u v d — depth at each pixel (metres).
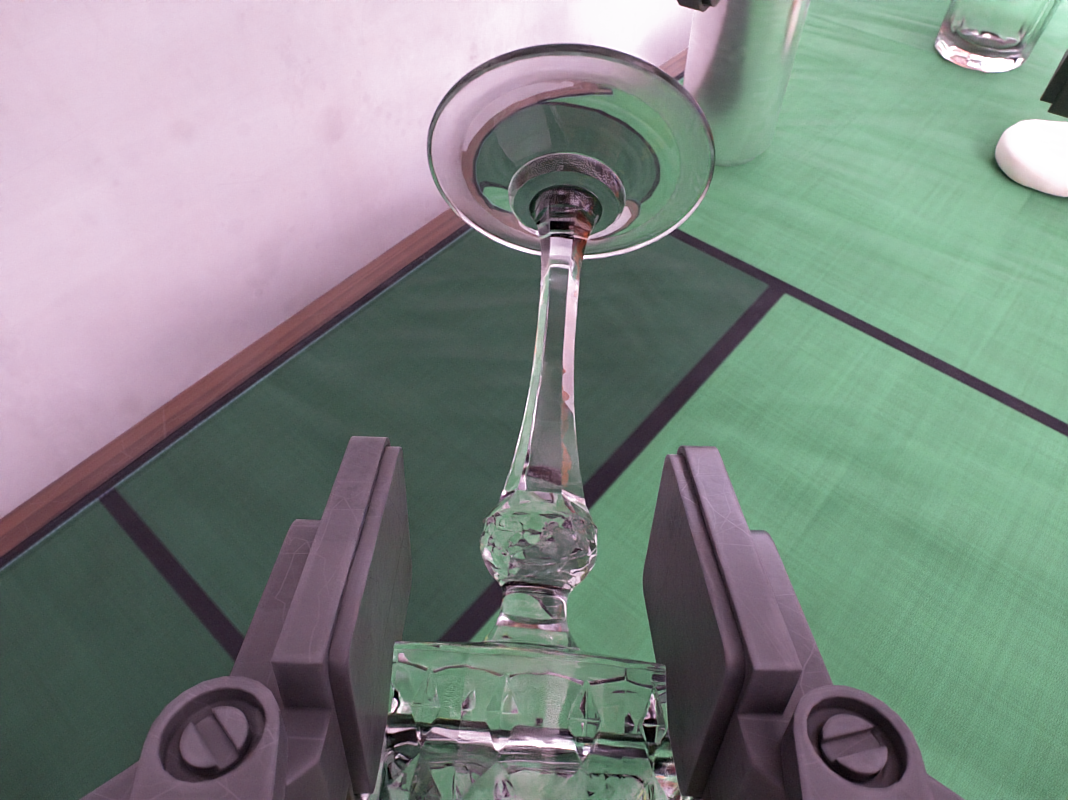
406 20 0.394
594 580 0.248
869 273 0.342
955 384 0.298
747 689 0.070
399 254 0.359
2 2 0.250
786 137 0.416
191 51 0.312
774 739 0.070
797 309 0.328
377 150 0.429
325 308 0.336
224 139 0.347
